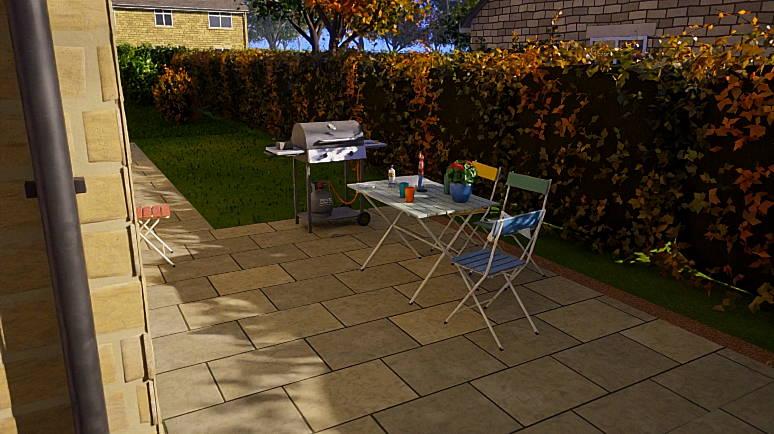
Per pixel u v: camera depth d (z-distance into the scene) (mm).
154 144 11528
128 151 1284
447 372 3247
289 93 11604
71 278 1198
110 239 1308
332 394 3030
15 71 1147
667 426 2792
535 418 2841
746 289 4144
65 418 1352
